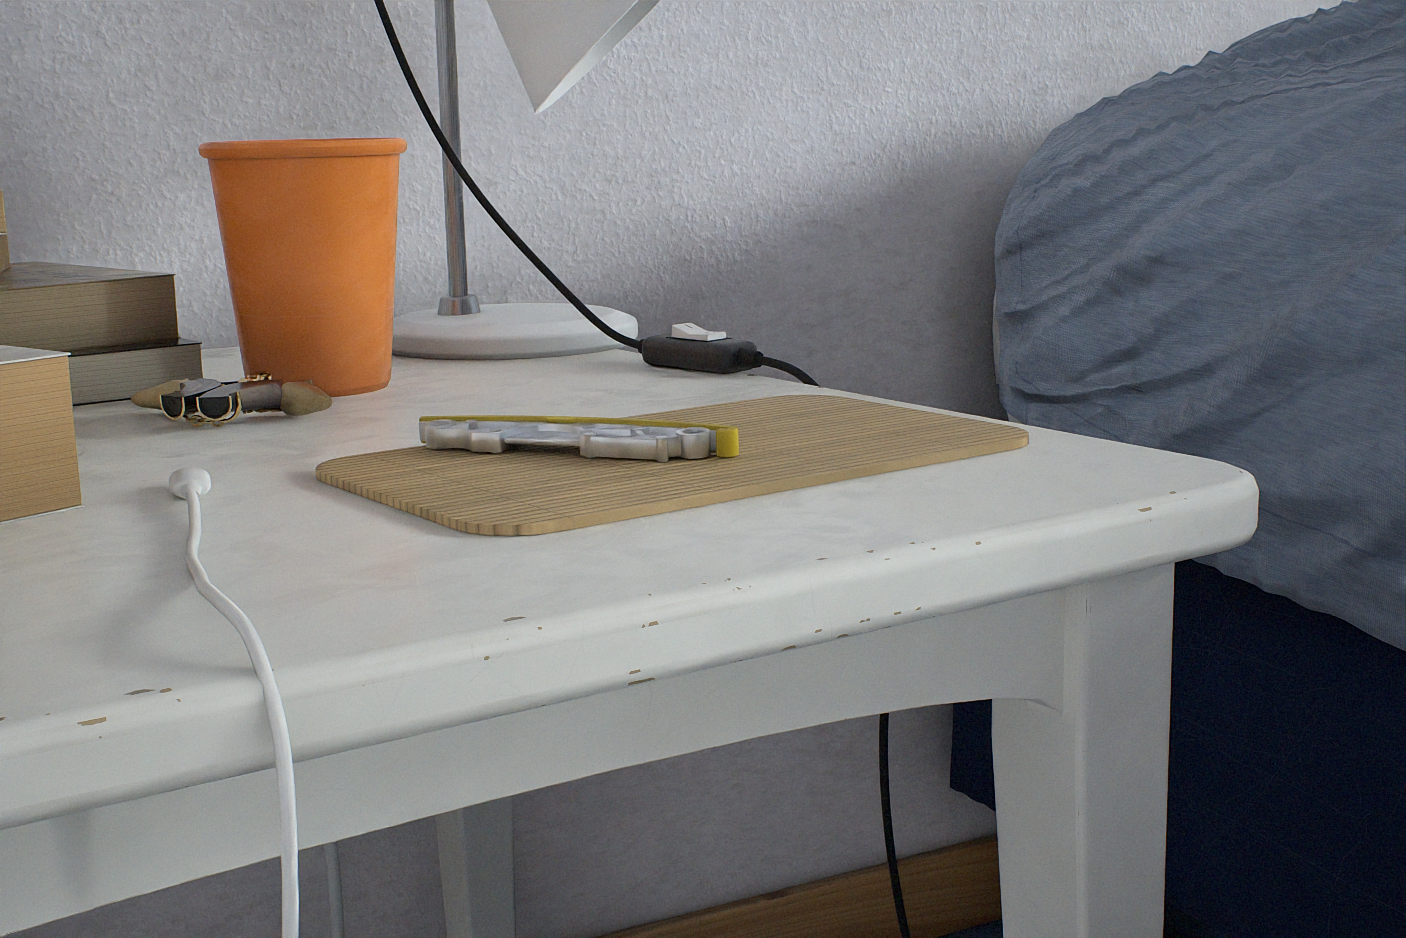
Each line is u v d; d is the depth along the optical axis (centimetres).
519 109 100.4
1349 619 85.5
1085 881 56.7
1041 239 102.2
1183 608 98.6
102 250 91.0
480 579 44.7
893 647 51.6
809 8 108.2
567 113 101.9
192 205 92.8
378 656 38.9
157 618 41.8
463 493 53.4
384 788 43.0
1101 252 97.5
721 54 105.9
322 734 38.1
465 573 45.3
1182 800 100.3
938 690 52.8
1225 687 96.4
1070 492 53.3
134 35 90.1
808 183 110.2
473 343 84.4
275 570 46.0
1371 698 87.6
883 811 79.6
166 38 90.8
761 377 77.4
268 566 46.5
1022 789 58.1
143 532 50.6
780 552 46.8
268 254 72.5
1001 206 117.4
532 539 48.8
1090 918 57.0
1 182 88.2
